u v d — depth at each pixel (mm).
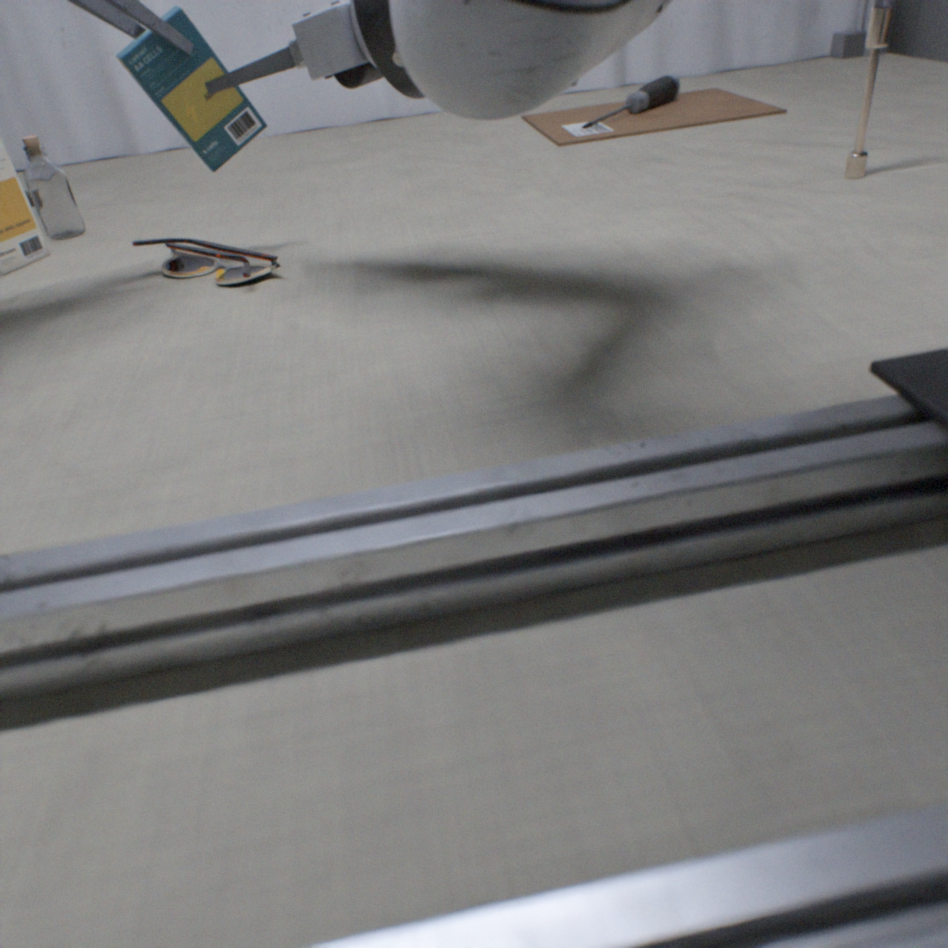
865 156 708
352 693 277
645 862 216
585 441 397
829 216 642
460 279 609
